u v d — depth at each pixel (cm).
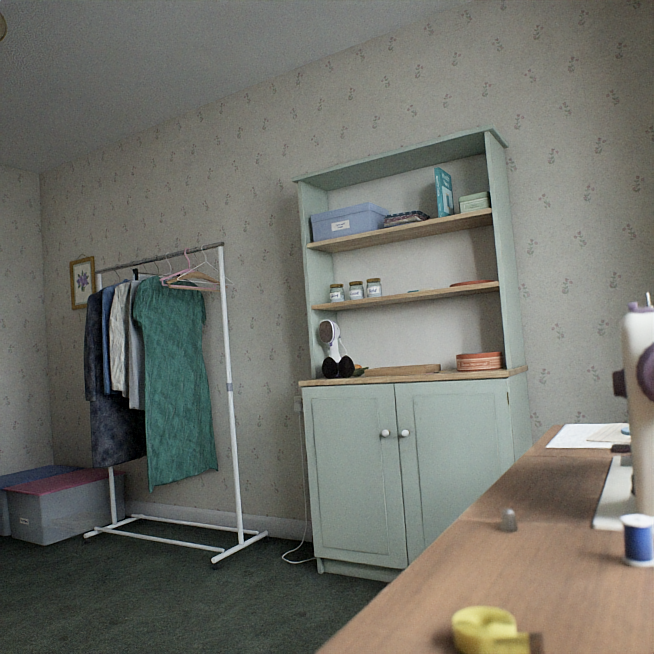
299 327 283.0
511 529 60.9
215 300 312.4
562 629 39.5
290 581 230.3
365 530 222.5
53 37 237.7
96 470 353.6
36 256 396.6
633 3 203.9
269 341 292.8
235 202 305.0
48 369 396.2
